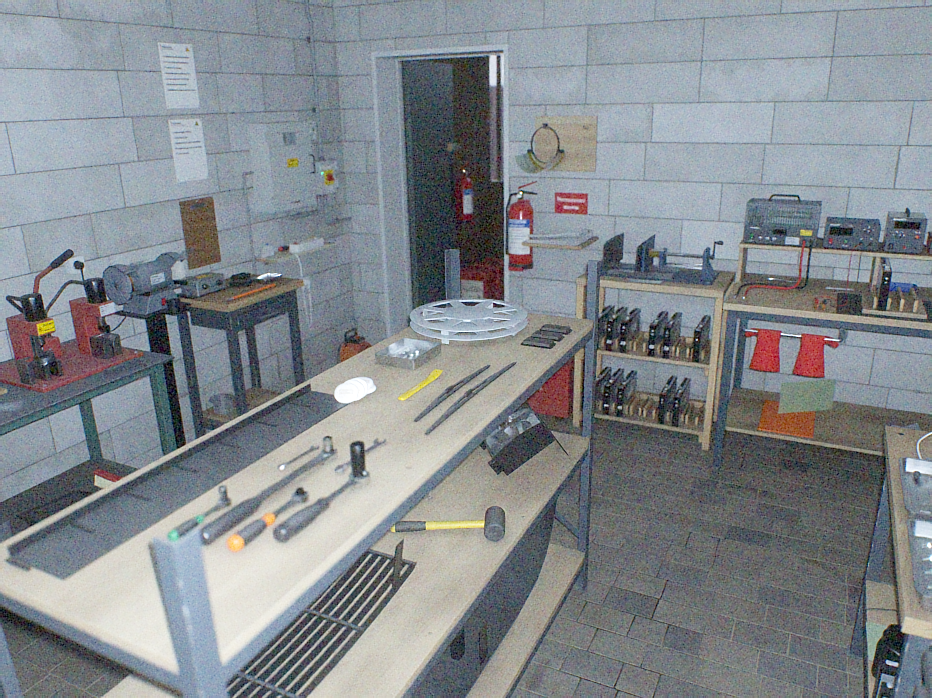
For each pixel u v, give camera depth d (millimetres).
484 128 6556
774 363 3179
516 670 2136
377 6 4321
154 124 3412
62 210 3054
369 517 1283
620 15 3728
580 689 2255
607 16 3758
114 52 3171
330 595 1719
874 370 3691
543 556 2504
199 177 3693
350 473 1397
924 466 1866
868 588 2215
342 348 4879
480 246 6799
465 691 2026
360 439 1582
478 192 6614
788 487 3391
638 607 2616
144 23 3286
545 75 3997
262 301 3674
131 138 3310
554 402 4124
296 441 1579
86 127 3102
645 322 4168
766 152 3614
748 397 3866
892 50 3249
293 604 1096
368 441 1572
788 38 3422
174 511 1311
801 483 3423
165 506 1325
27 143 2881
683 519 3158
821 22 3341
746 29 3490
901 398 3673
